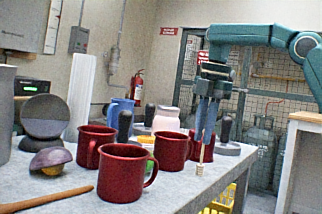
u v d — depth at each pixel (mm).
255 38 476
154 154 615
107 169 415
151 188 495
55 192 419
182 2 3698
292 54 436
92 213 374
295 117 1594
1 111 473
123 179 413
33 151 583
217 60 575
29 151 583
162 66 3769
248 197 2432
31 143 590
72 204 390
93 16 2860
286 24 3013
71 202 396
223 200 2302
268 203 2341
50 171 469
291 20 2990
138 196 434
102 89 3109
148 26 3753
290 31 438
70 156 491
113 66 3024
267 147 2620
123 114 675
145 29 3700
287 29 442
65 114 645
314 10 2878
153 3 3792
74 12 2637
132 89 3426
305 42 419
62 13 2517
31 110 610
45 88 2039
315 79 406
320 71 402
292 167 1698
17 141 650
